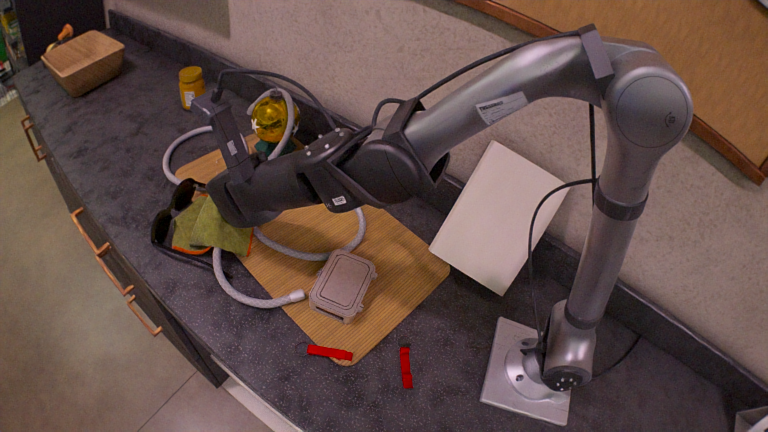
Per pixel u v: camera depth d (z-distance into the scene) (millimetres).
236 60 848
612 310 626
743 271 447
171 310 486
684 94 183
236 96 869
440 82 318
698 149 416
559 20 429
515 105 261
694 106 379
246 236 567
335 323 529
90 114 728
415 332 549
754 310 457
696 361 559
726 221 435
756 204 386
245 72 364
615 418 492
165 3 870
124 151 670
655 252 545
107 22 1147
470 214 610
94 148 657
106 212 562
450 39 549
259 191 422
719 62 325
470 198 608
